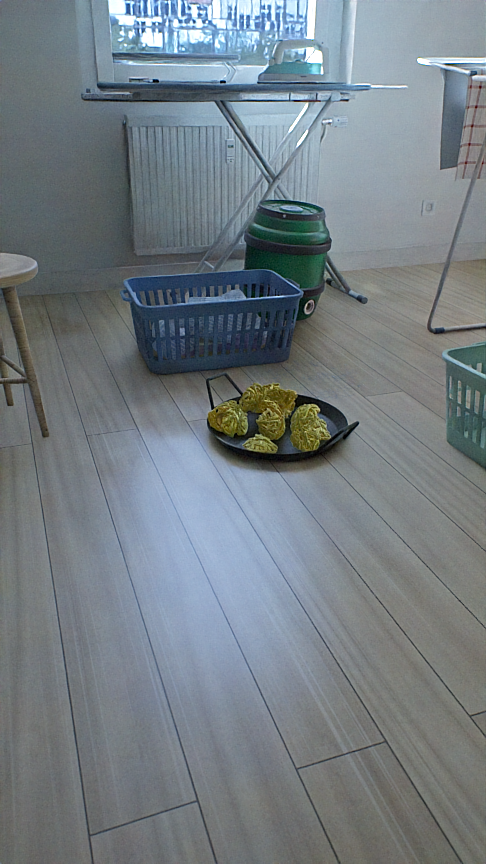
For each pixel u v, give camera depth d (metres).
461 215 2.396
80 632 1.216
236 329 2.303
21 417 2.008
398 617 1.255
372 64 3.272
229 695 1.092
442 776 0.969
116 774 0.968
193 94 2.603
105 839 0.887
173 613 1.260
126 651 1.175
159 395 2.159
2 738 1.021
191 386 2.226
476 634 1.218
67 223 3.122
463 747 1.011
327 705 1.075
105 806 0.926
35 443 1.861
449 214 3.749
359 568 1.381
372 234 3.648
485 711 1.069
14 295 1.733
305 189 3.313
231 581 1.342
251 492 1.640
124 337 2.663
